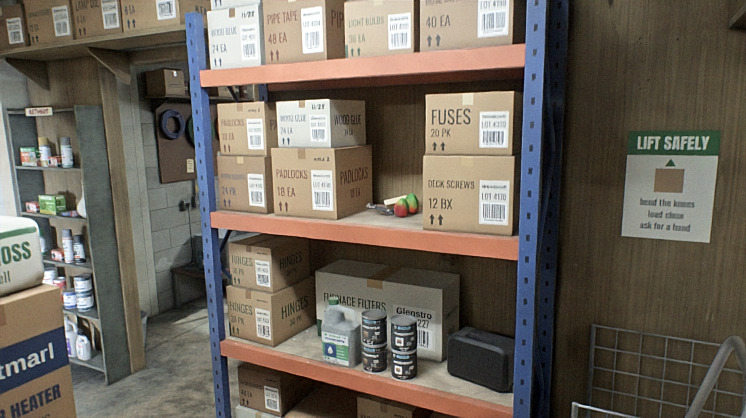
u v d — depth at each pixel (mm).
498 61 1666
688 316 2007
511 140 1758
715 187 1895
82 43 2875
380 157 2520
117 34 2726
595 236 2117
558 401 2306
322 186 2138
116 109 3508
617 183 2046
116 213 3562
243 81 2166
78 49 3098
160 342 4315
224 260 5062
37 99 3748
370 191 2418
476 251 1809
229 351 2478
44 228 3905
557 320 2248
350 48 1999
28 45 3180
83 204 3449
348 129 2226
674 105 1912
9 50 3202
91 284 3705
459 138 1836
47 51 3158
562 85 2017
